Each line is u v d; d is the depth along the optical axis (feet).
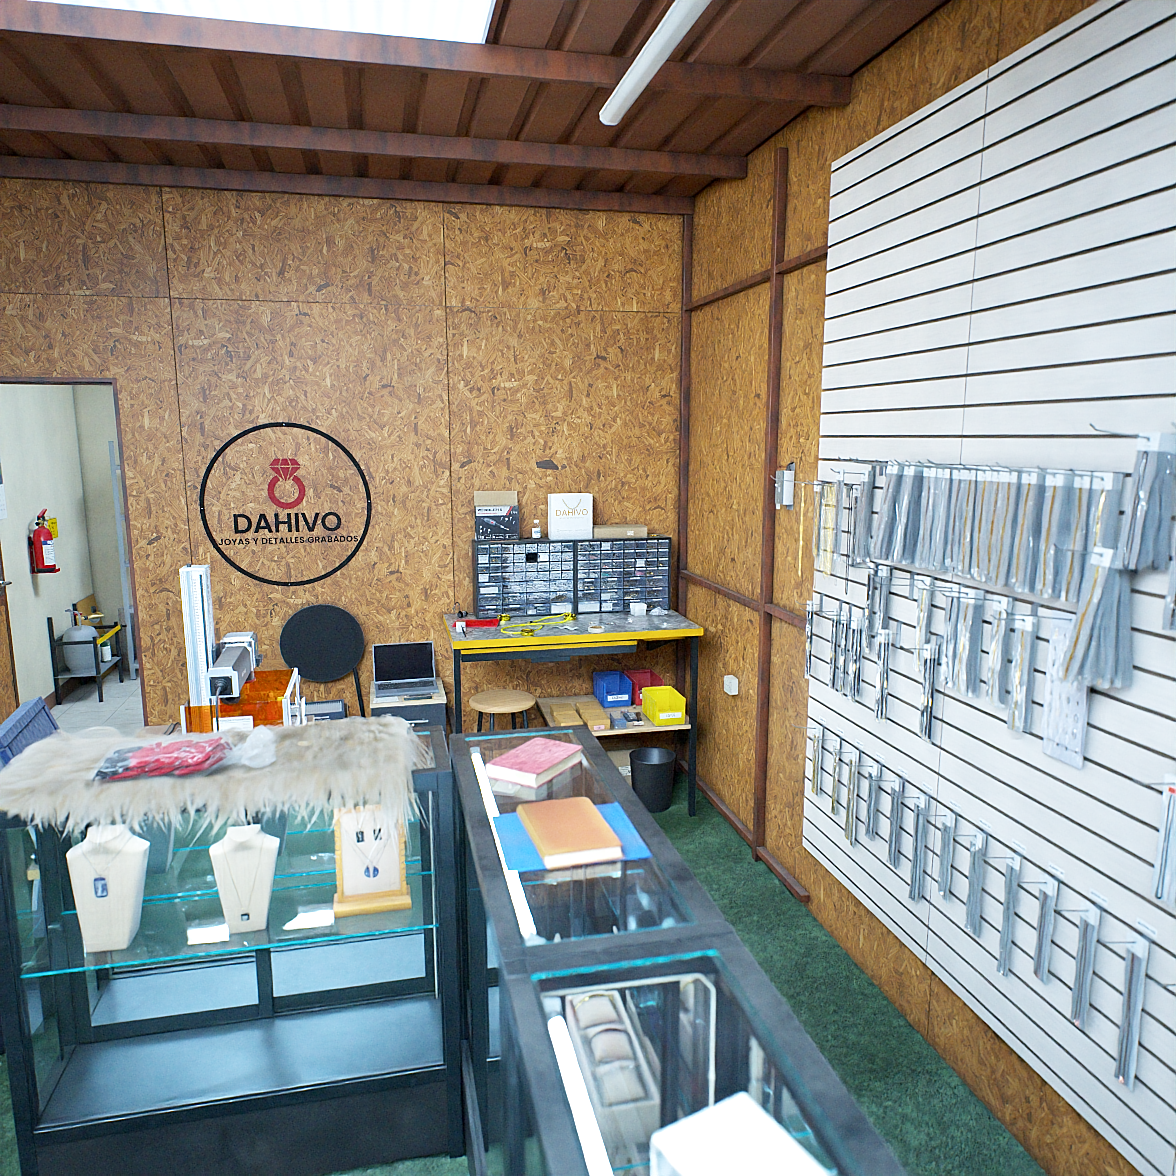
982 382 7.508
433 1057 7.465
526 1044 3.568
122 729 18.568
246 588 14.015
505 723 15.335
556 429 14.672
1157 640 5.912
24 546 18.865
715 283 13.617
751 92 9.370
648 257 14.531
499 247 13.991
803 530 11.097
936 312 8.081
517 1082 4.109
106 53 8.955
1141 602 6.024
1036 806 7.088
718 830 13.710
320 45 8.410
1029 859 7.250
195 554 13.763
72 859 6.803
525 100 10.476
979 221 7.465
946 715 8.183
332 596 14.328
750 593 12.796
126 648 23.579
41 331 12.800
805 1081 3.362
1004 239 7.236
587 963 4.112
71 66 9.270
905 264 8.521
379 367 13.897
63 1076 7.270
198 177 12.735
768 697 12.302
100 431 22.571
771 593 12.046
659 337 14.794
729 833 13.584
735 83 9.318
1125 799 6.225
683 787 15.393
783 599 11.738
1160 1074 6.042
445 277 13.889
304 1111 7.139
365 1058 7.457
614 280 14.472
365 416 13.974
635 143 11.720
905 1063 8.650
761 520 12.319
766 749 12.432
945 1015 8.621
